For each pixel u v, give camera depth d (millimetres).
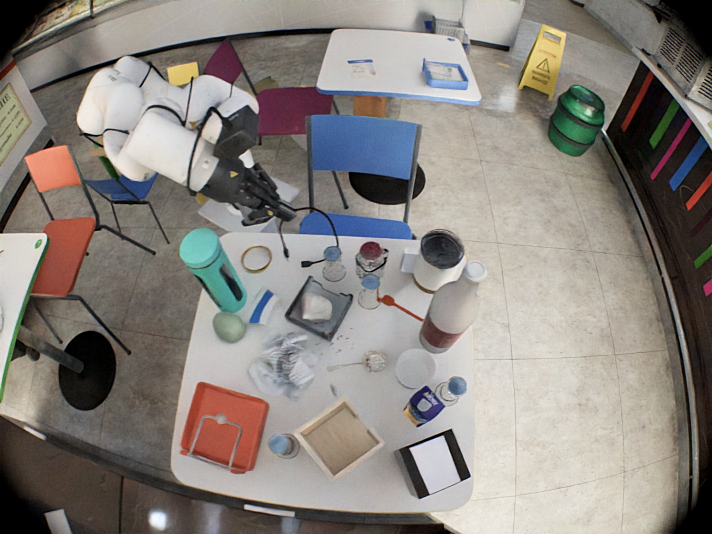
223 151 448
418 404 522
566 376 1413
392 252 843
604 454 1213
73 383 1316
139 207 1878
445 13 2607
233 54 1447
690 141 1220
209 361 709
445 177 1976
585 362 1440
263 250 844
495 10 2489
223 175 491
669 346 1428
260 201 558
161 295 1601
